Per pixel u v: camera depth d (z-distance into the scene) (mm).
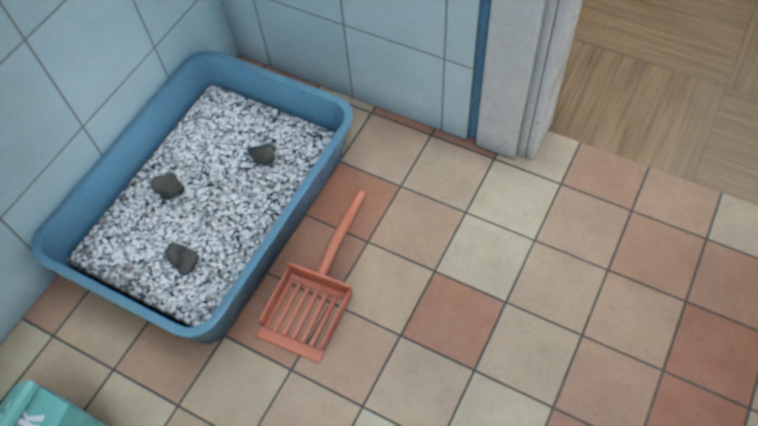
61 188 885
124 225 924
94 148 912
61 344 890
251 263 833
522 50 818
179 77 997
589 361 841
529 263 912
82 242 914
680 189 957
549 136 1015
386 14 888
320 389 841
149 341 885
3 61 735
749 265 893
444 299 893
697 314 864
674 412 804
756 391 811
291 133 988
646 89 1050
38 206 861
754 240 911
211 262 888
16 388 708
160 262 892
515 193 969
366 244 940
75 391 857
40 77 788
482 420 812
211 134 995
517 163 994
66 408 701
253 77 1002
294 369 856
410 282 908
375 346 865
